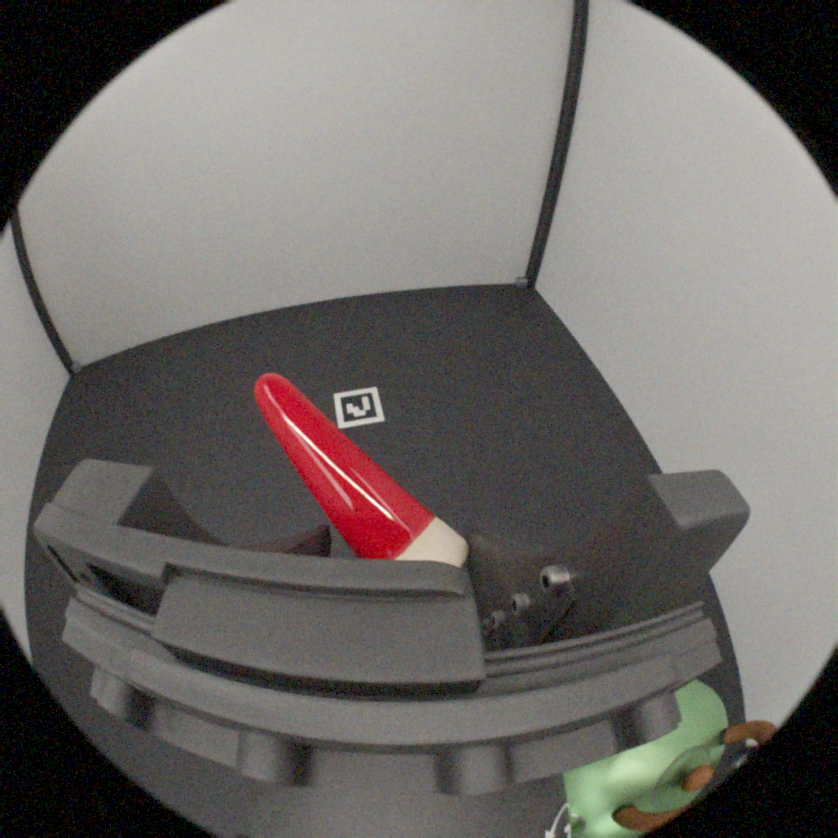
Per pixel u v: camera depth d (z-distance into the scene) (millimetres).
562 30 260
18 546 236
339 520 132
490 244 626
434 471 434
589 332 571
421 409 490
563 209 542
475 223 583
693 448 386
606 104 329
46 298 351
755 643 237
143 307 497
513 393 520
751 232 219
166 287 491
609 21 187
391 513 130
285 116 345
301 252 544
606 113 341
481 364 552
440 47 299
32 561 250
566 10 214
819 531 176
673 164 283
